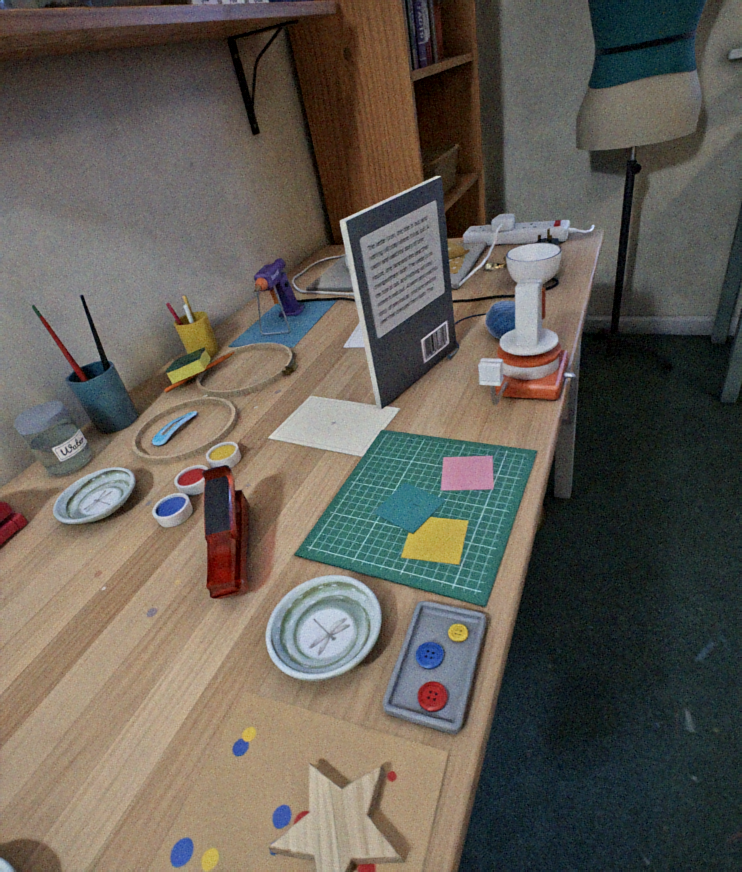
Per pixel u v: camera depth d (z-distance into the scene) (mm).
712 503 1416
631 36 1399
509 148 1982
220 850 330
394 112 1173
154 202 903
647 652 1125
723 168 1772
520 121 1916
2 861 327
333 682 408
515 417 642
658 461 1578
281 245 1243
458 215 1825
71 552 586
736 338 1610
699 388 1828
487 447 601
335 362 845
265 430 718
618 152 1858
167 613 492
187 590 511
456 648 408
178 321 929
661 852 860
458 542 495
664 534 1362
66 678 454
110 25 597
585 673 1113
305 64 1184
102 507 628
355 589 453
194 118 964
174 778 371
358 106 1194
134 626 487
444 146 1580
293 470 635
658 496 1469
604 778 956
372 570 486
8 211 694
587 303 879
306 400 760
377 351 664
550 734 1030
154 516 585
